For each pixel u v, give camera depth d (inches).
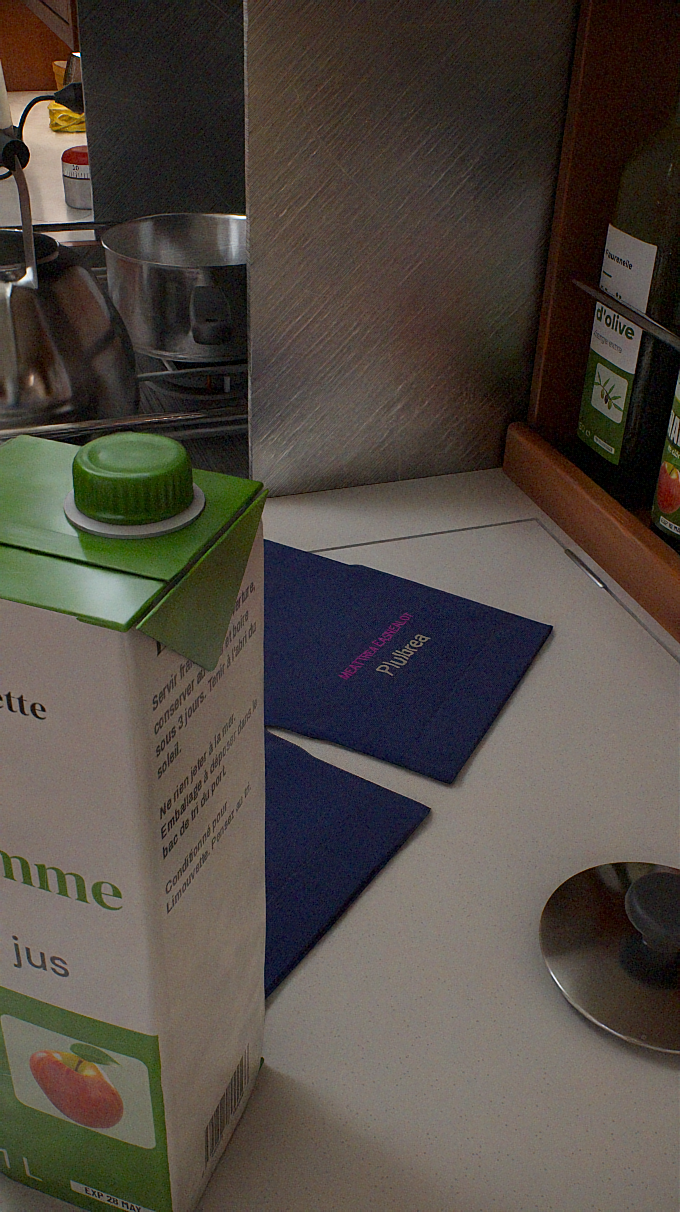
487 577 26.50
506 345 29.42
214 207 49.17
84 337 30.43
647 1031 15.83
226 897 12.32
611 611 25.45
